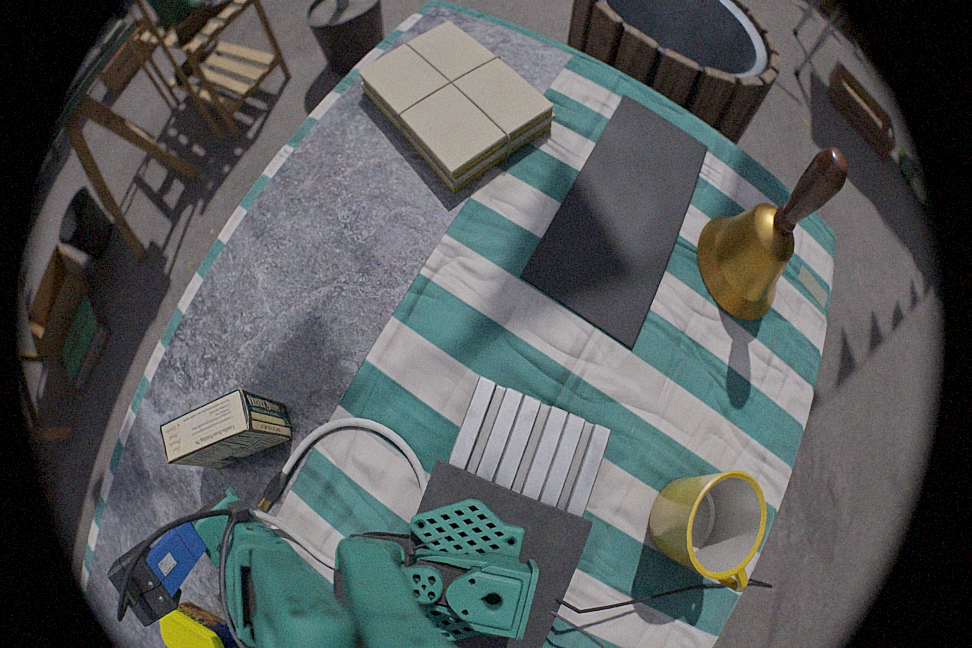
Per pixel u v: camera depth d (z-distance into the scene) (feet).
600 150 1.526
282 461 1.244
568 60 1.679
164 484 1.208
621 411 1.274
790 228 1.042
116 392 3.760
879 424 3.453
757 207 1.155
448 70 1.516
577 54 1.694
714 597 1.088
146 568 0.549
